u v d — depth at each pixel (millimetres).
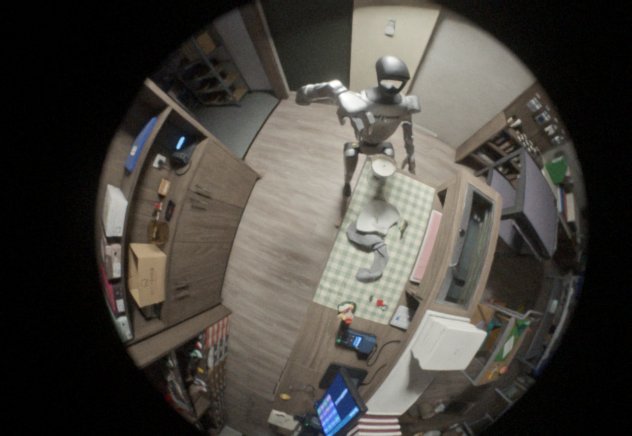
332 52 985
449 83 892
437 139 1699
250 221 1627
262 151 1683
